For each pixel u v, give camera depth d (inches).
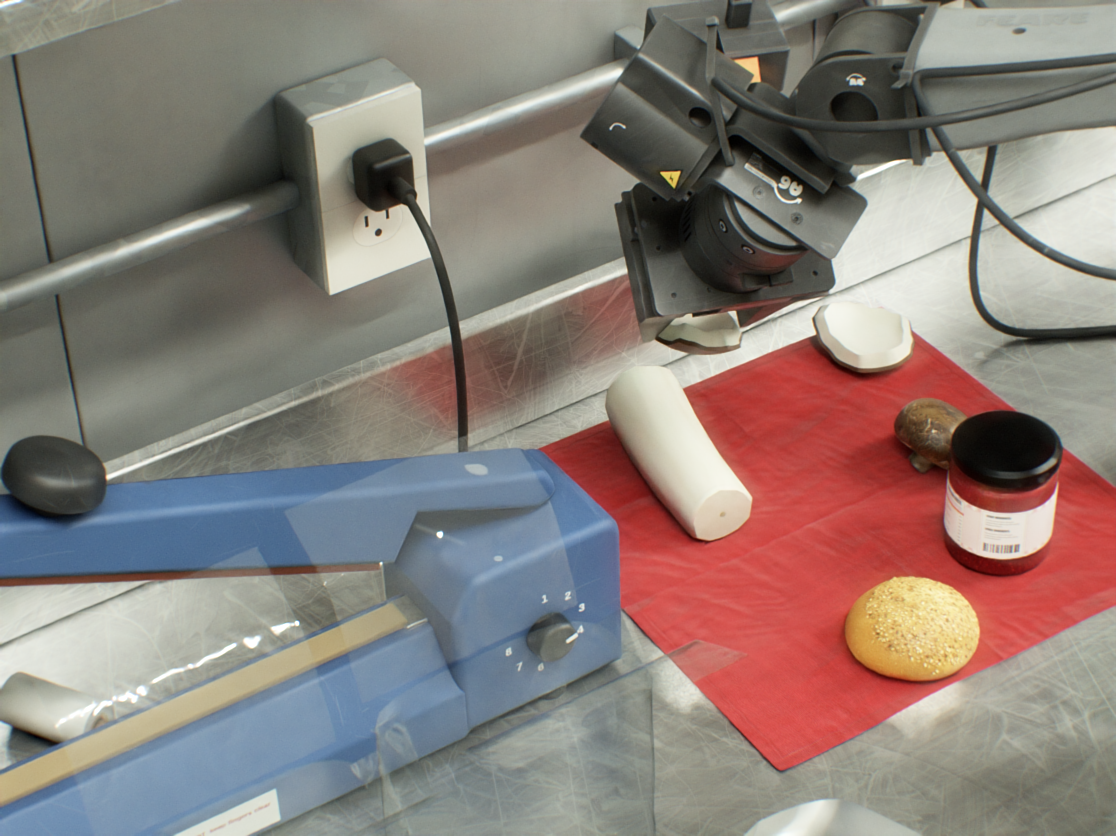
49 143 52.94
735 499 58.79
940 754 53.59
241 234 57.06
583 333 62.84
